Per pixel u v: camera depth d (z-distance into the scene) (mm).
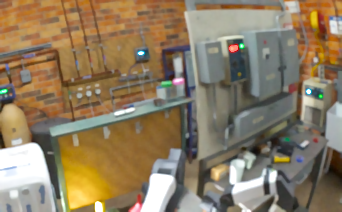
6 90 2779
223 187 1017
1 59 3083
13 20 2974
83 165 1239
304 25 1236
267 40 869
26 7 2936
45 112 3225
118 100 3180
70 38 2912
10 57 3077
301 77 1507
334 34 740
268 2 953
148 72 3069
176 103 1066
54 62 3085
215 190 2052
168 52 3017
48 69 3105
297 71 894
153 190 536
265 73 915
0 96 2790
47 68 3102
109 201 2635
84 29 2985
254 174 961
